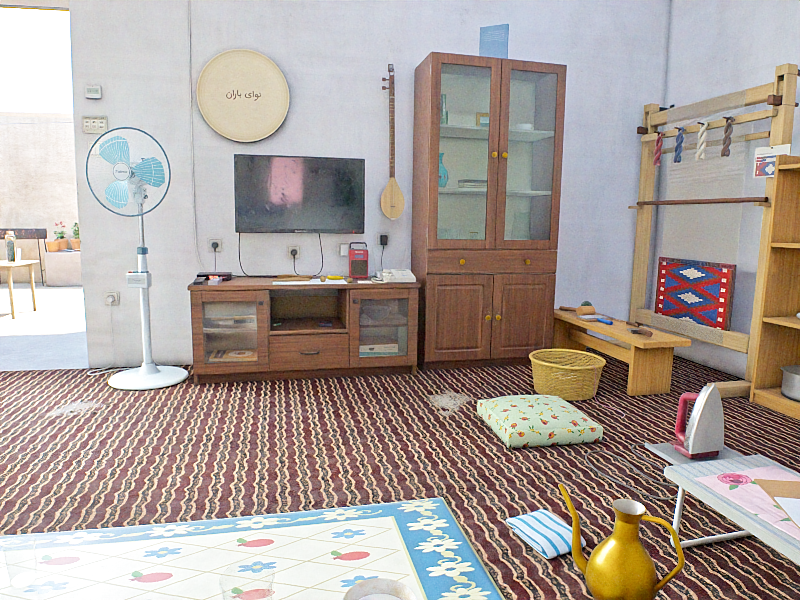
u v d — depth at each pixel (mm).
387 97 3161
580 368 2536
